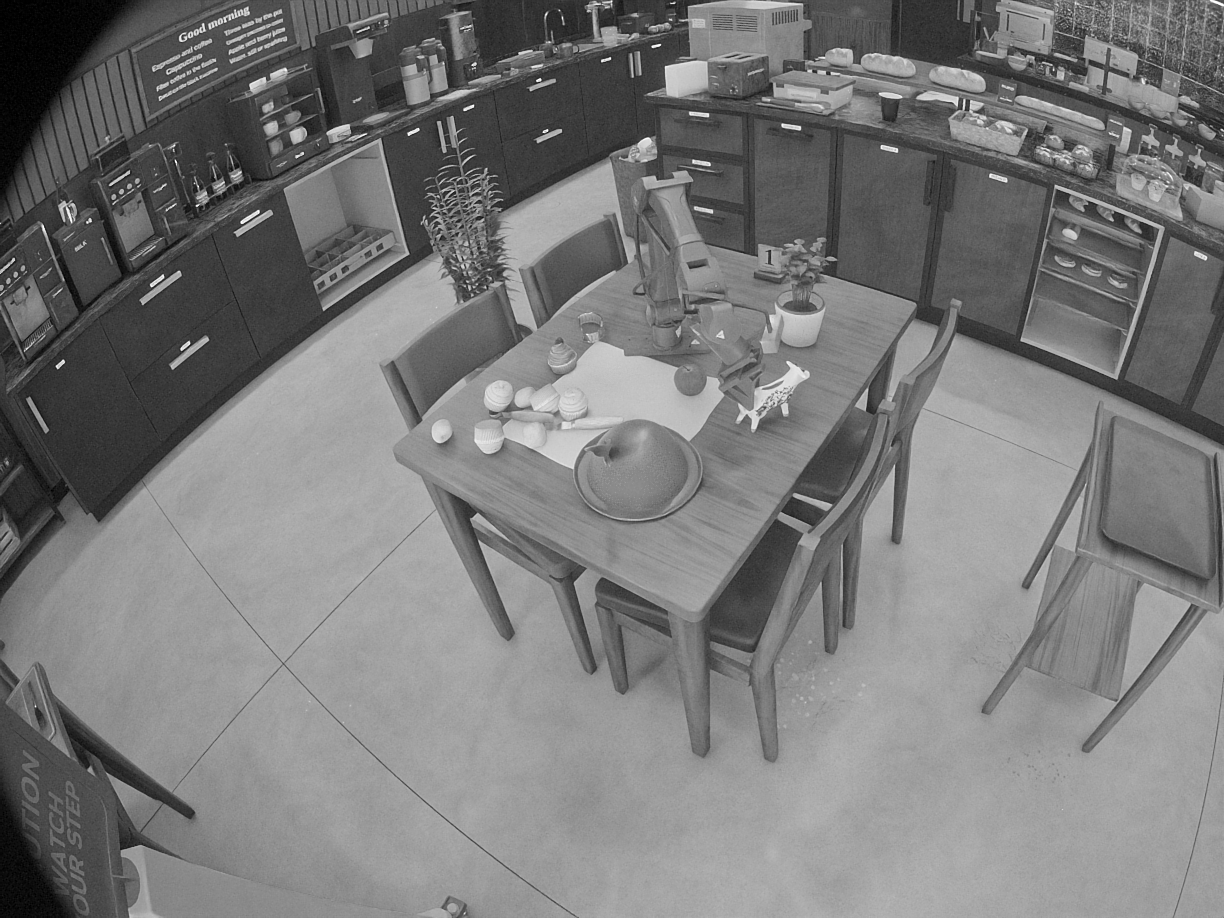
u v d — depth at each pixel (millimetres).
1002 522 2123
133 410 2327
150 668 1809
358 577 2089
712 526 1187
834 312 1642
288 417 2730
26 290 1654
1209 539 1137
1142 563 1125
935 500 2206
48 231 1901
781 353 1526
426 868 1436
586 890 1413
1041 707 1658
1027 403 2537
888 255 2762
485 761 1653
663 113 2858
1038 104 2252
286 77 2514
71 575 2110
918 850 1431
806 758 1633
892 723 1680
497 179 3839
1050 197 2153
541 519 1217
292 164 2730
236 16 2253
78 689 1710
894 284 2842
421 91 3181
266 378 2982
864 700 1734
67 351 1889
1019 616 1870
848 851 1451
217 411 2833
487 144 3634
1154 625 1786
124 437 2320
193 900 532
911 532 2119
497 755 1666
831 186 2684
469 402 1465
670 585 1106
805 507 1664
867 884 1386
